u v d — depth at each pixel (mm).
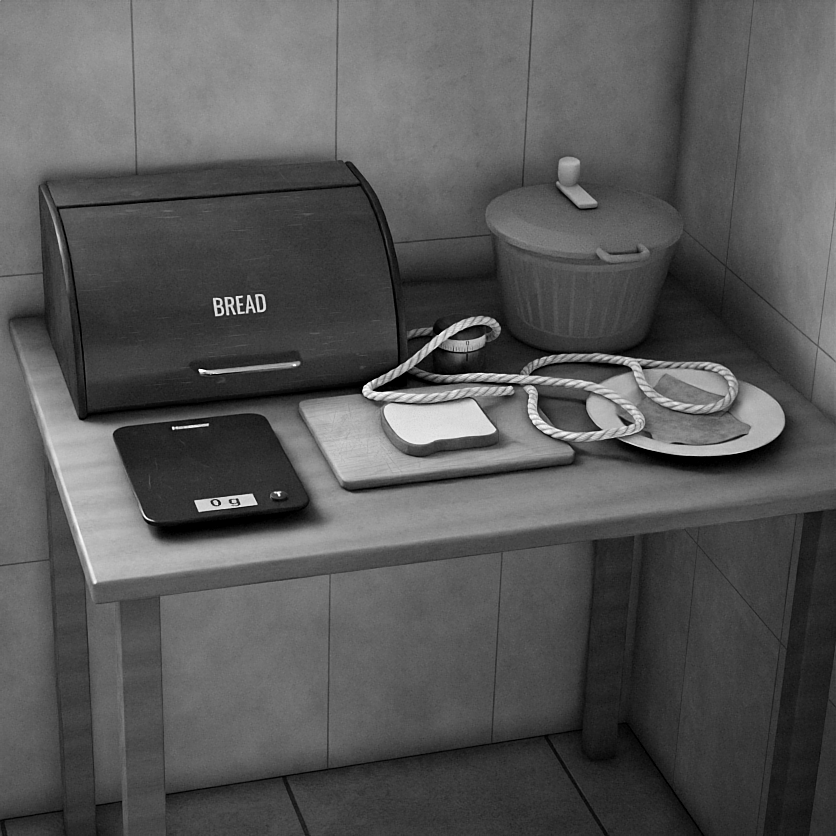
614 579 2854
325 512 2084
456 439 2184
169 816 2843
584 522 2082
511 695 2991
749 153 2485
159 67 2434
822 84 2291
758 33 2429
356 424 2239
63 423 2249
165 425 2211
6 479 2607
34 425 2586
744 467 2197
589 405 2284
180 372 2276
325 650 2862
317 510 2087
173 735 2849
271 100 2492
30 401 2571
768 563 2551
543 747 3013
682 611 2828
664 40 2611
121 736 2095
